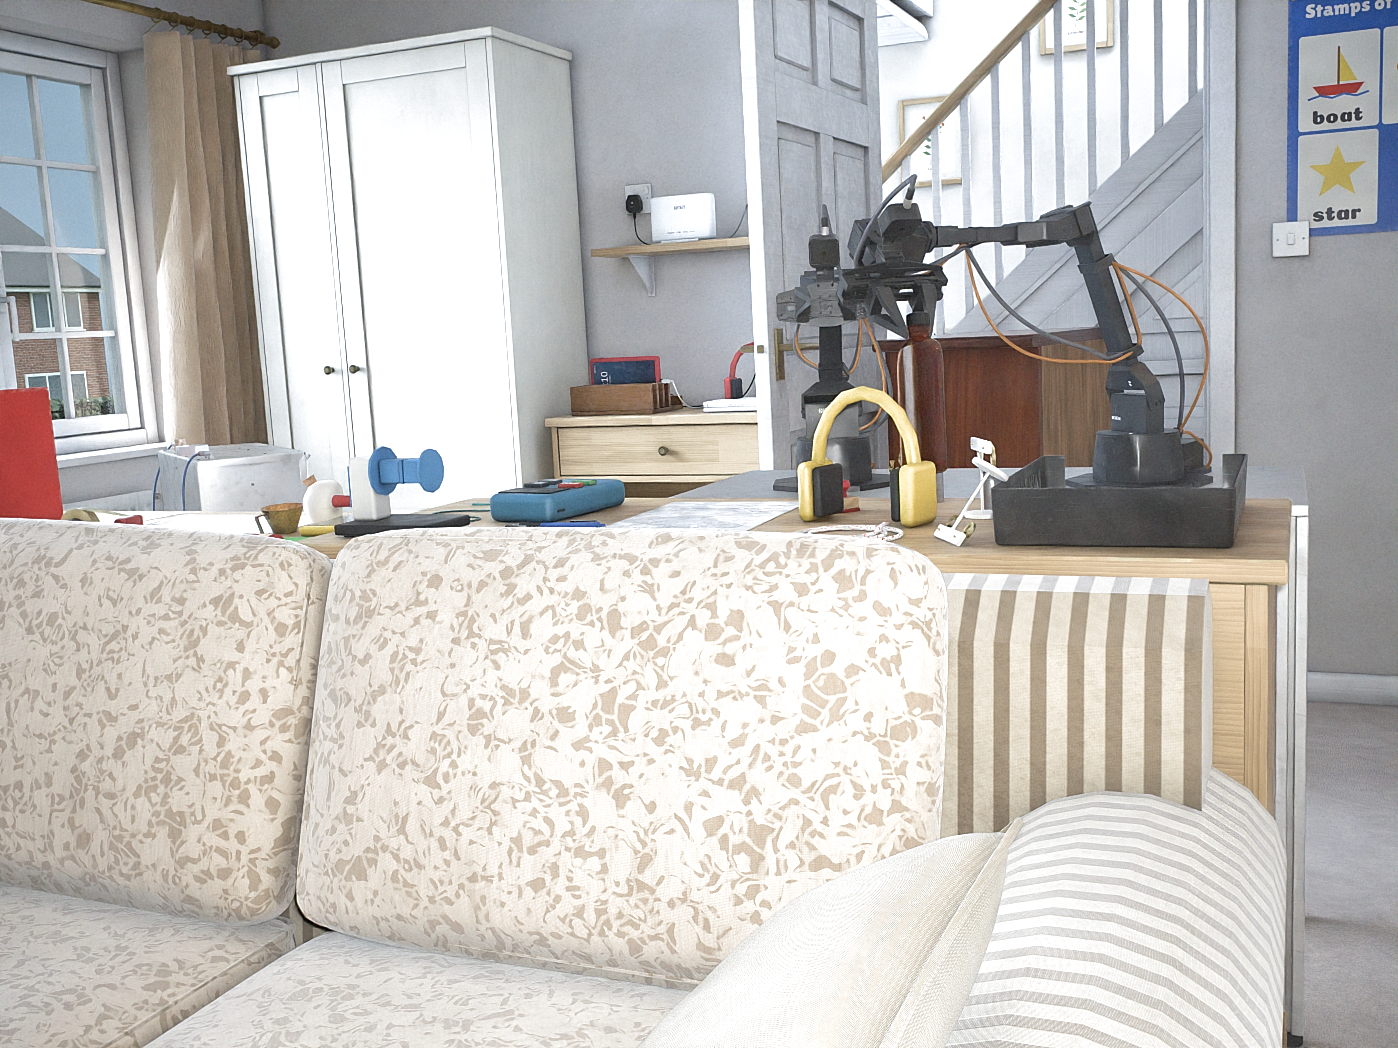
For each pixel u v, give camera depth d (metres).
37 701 1.577
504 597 1.375
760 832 1.226
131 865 1.510
